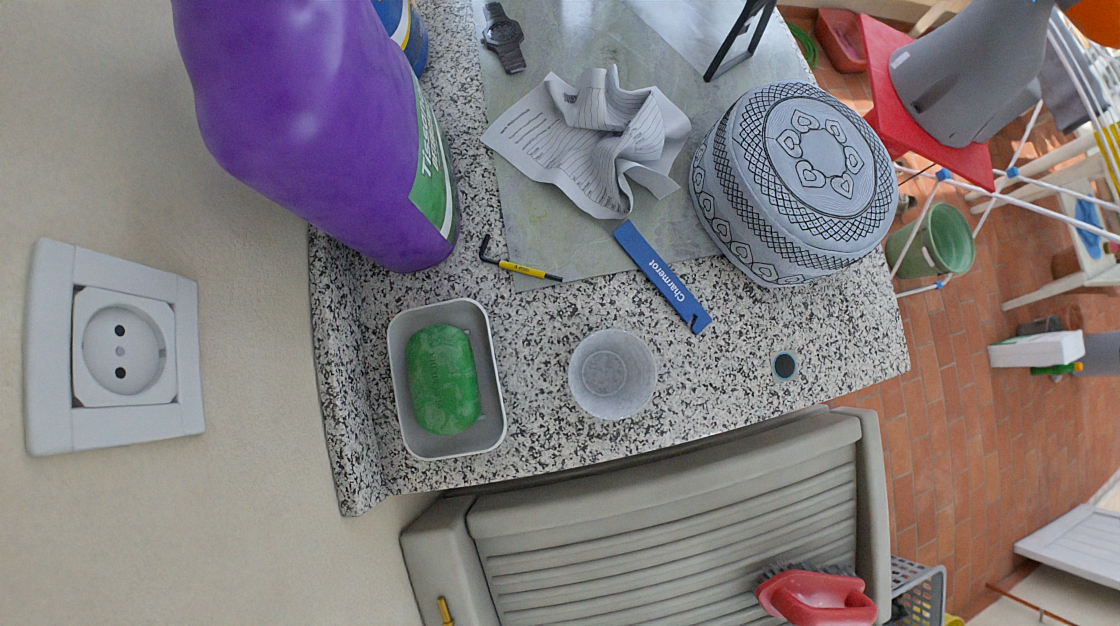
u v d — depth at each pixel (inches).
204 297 6.31
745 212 10.22
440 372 10.45
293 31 4.19
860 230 9.40
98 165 3.83
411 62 12.21
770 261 10.81
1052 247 50.76
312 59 4.50
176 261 5.62
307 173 5.58
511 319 12.19
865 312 12.31
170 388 4.88
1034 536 41.78
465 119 13.14
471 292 12.30
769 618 14.32
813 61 54.19
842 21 53.09
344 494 9.54
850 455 14.59
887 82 19.90
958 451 45.60
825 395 11.92
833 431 14.08
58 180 3.13
